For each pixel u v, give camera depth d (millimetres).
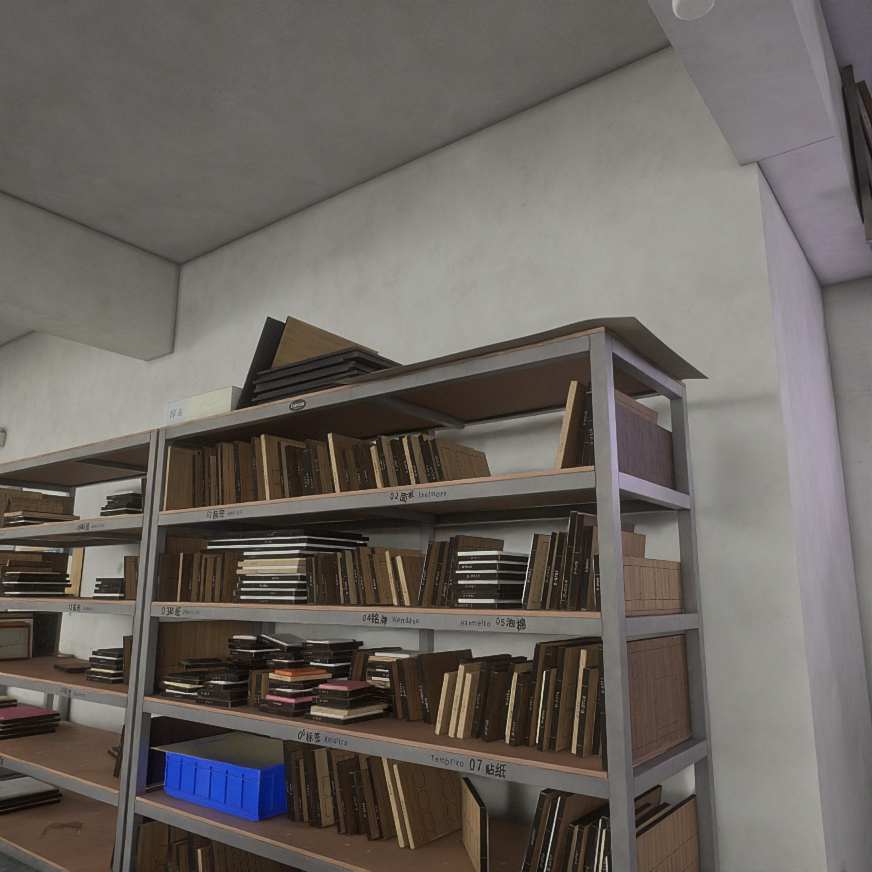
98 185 3532
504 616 1718
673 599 1953
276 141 3179
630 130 2647
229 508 2426
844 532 2924
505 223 2927
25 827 3107
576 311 2655
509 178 2954
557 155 2828
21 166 3375
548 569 1806
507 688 1834
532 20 2494
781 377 2226
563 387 2156
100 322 3931
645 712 1705
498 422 2781
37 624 4010
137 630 2632
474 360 1904
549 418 2648
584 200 2716
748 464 2197
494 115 2996
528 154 2916
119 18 2494
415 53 2652
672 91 2570
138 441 2849
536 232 2826
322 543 2460
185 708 2387
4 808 3277
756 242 2297
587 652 1708
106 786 2591
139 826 2448
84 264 3897
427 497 1920
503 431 2760
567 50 2632
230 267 4068
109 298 3991
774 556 2109
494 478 1803
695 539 2045
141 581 2670
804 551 2180
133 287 4119
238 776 2282
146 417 4337
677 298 2426
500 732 1839
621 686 1520
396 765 2061
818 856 1917
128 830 2462
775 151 2285
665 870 1687
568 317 2672
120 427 4503
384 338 3233
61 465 3575
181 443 2816
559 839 1673
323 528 2925
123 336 4031
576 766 1561
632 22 2499
